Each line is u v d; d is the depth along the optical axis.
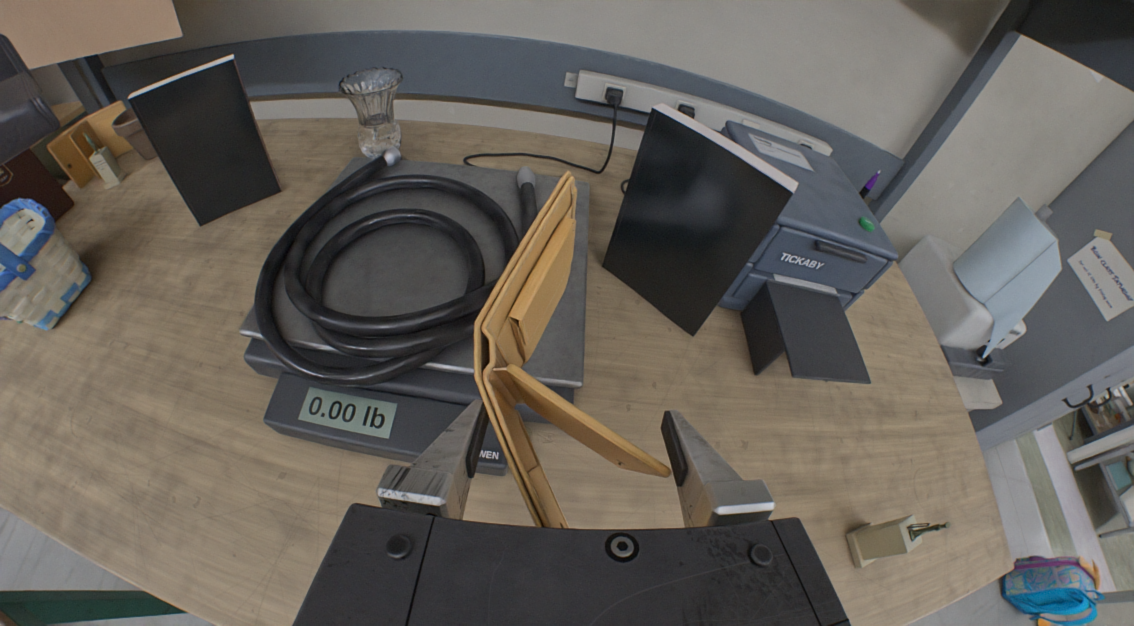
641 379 0.384
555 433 0.336
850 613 0.263
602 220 0.518
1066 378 0.525
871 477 0.356
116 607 0.294
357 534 0.073
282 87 0.506
